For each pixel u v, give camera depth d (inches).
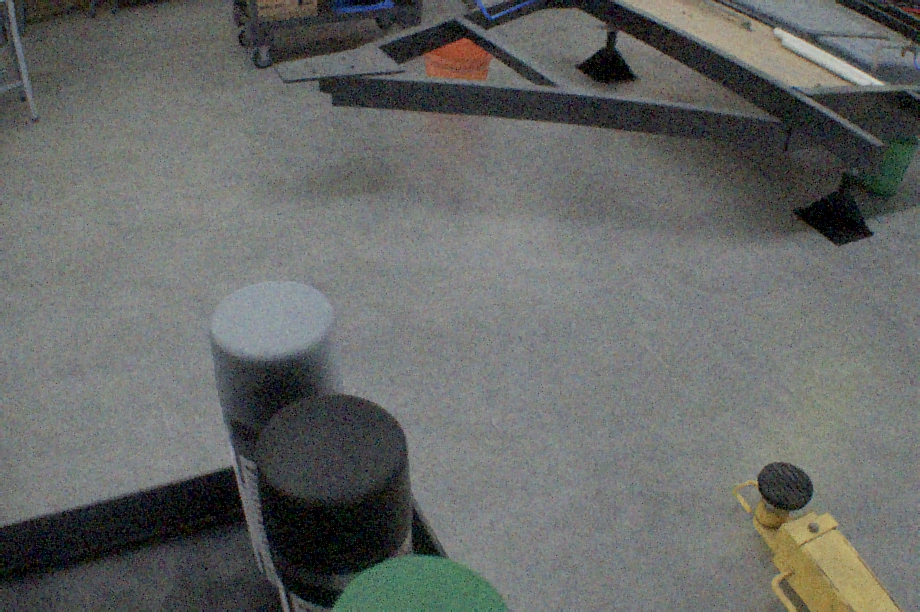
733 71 92.38
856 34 119.51
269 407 14.35
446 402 72.76
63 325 78.08
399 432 12.45
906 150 108.05
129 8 178.11
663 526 62.42
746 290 90.14
